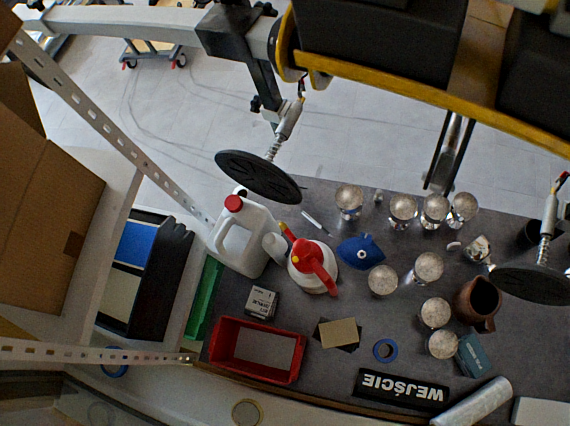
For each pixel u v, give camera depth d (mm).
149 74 2795
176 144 2479
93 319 661
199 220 1036
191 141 2463
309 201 1242
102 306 951
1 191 474
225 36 582
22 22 336
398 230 1145
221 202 2260
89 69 3019
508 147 2050
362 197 1119
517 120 350
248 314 1097
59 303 644
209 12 603
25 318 664
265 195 981
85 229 695
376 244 1153
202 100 2575
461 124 572
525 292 748
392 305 1080
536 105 323
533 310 981
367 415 1043
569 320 940
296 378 1038
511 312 996
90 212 701
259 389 1113
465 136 486
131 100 2728
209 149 2412
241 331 1126
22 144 498
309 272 932
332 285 877
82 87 2943
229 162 875
